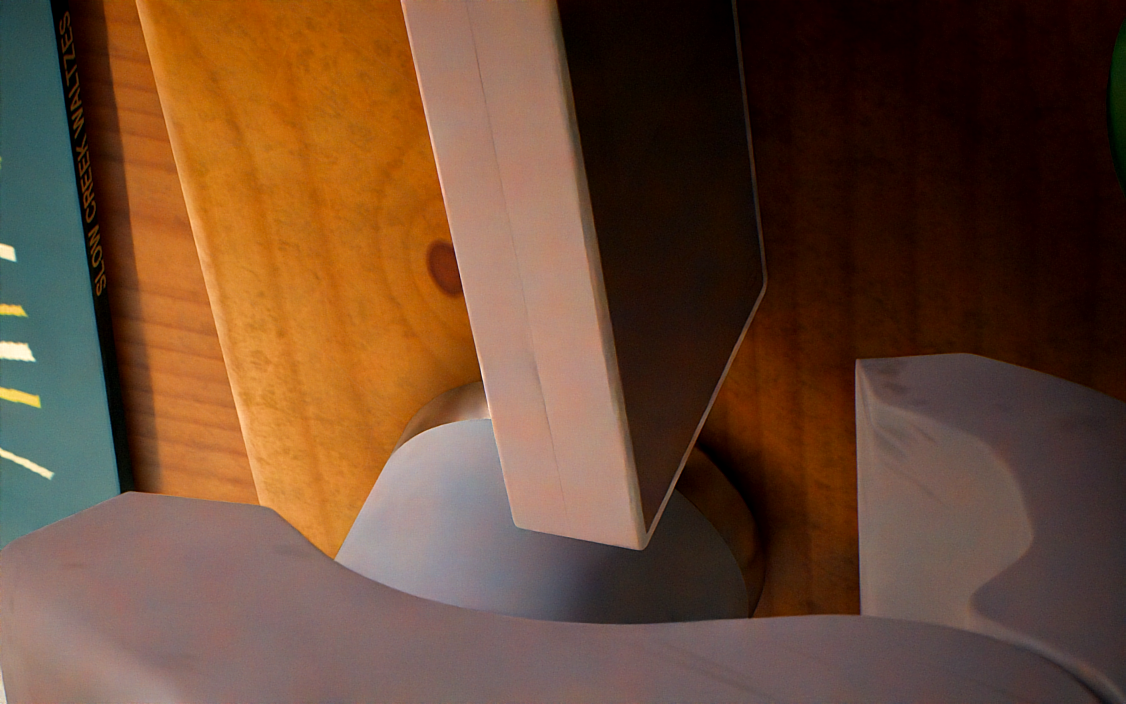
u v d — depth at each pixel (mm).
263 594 249
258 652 238
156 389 738
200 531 272
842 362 561
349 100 561
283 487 661
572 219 459
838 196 530
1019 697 219
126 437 757
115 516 284
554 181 454
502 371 492
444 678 230
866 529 303
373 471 644
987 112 502
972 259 528
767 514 603
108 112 668
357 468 645
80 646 248
